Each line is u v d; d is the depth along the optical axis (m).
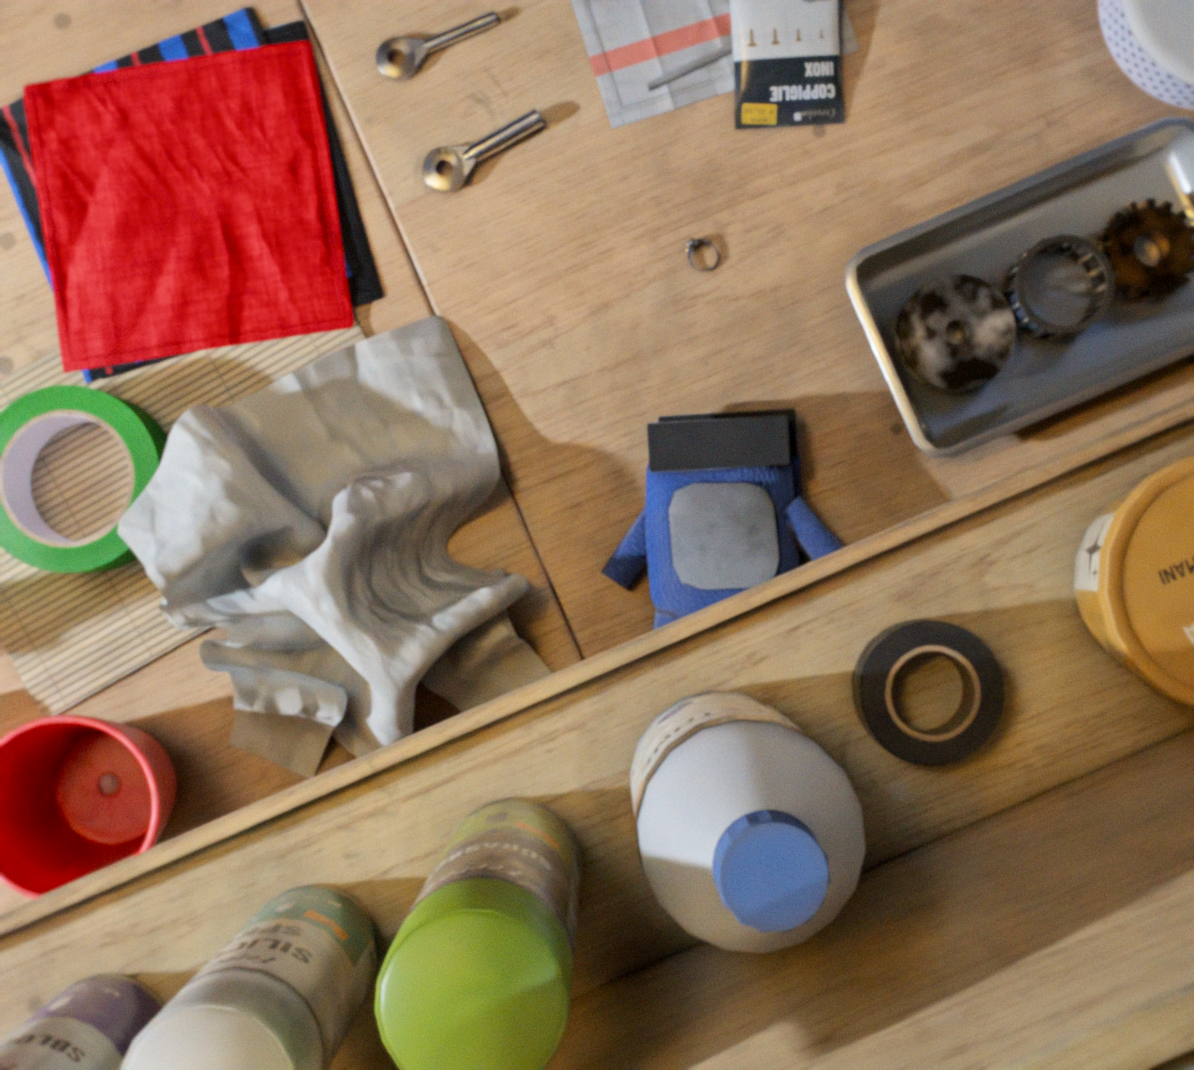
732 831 0.512
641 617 0.962
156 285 0.961
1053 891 0.597
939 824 0.741
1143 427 0.735
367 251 0.968
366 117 0.972
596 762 0.743
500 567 0.963
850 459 0.965
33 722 0.865
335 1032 0.611
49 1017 0.669
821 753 0.570
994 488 0.734
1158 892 0.548
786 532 0.923
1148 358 0.944
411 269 0.969
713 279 0.968
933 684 0.743
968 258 0.967
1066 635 0.744
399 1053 0.506
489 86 0.972
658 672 0.744
